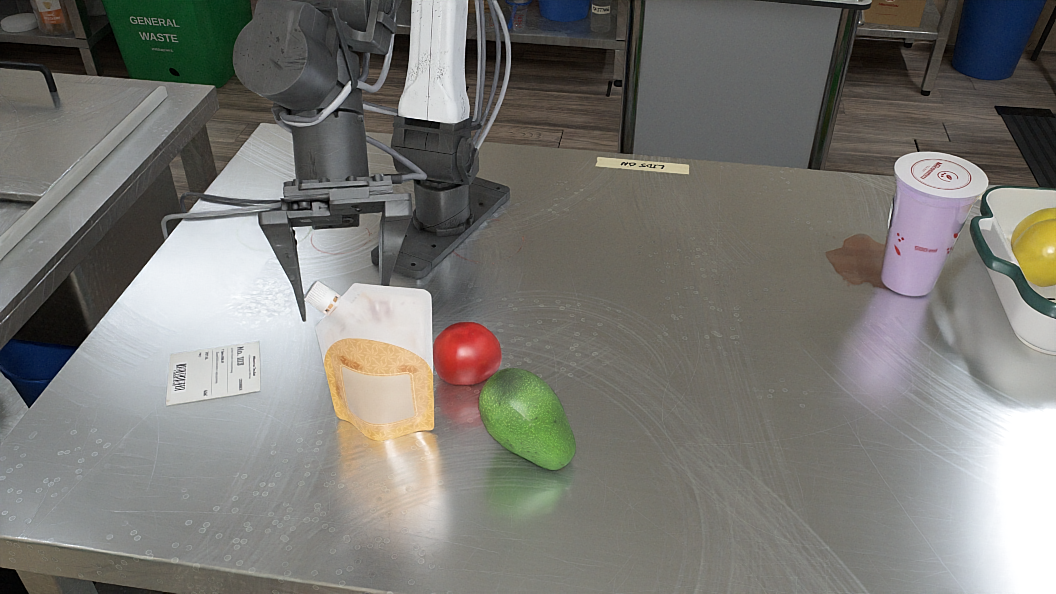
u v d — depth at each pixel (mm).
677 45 1747
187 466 815
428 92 969
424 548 750
